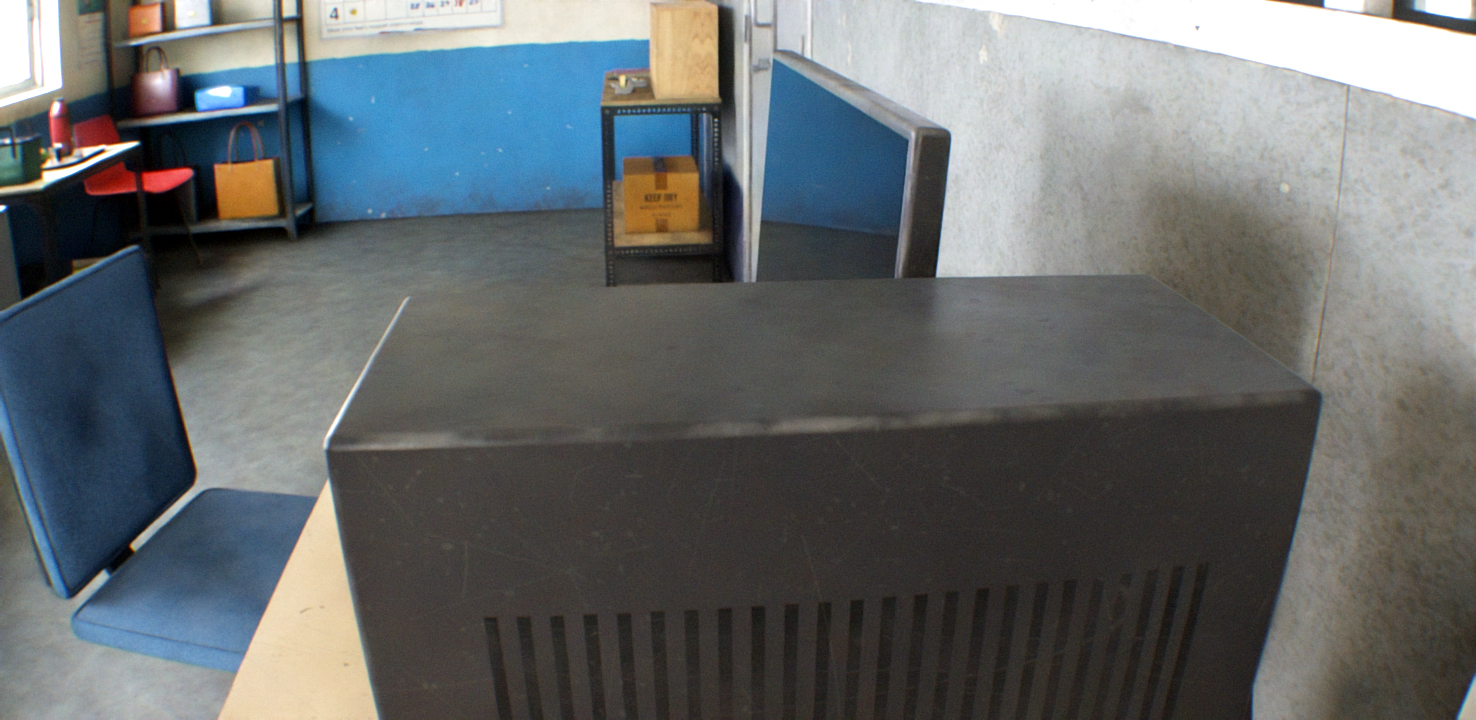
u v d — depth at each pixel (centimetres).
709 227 454.6
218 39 523.7
